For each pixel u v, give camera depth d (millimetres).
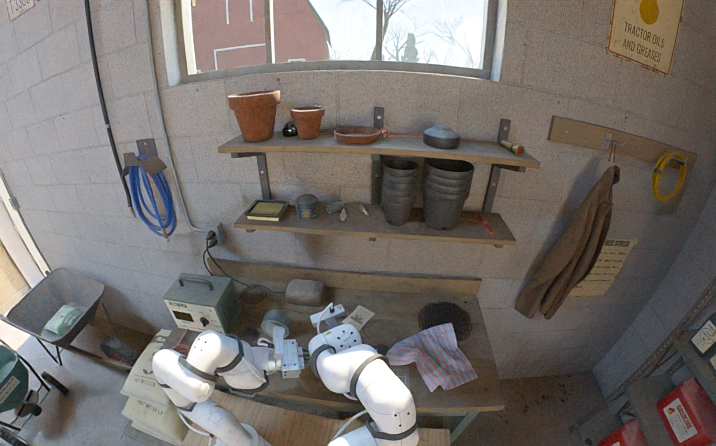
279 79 850
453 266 1177
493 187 950
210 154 1015
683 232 929
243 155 832
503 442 1279
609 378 1384
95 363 1548
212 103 906
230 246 1250
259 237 1202
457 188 784
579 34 642
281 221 931
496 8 720
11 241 1808
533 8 634
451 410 778
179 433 1145
